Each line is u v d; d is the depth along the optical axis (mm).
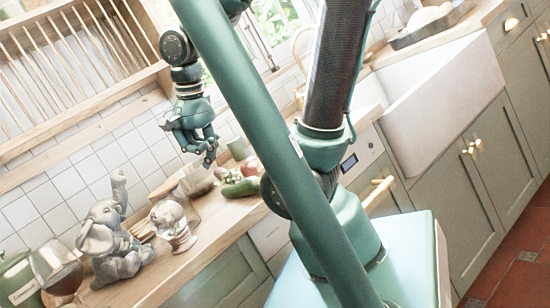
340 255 412
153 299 710
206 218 951
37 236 1213
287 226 887
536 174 1411
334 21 431
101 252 825
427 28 1478
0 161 1135
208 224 895
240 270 834
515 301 1152
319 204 401
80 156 1289
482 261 1223
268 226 864
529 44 1473
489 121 1297
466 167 1220
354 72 468
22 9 1082
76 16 1181
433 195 1149
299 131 538
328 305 536
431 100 1107
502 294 1198
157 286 719
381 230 631
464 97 1183
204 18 360
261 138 388
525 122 1402
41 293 917
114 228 861
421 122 1080
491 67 1263
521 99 1416
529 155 1398
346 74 463
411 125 1059
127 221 1323
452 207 1186
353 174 994
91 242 837
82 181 1287
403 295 473
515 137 1376
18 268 965
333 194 574
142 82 1349
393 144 1057
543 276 1173
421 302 448
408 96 1060
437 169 1154
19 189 1199
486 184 1263
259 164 1068
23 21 1011
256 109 378
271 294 644
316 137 515
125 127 1365
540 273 1189
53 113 1270
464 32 1329
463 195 1216
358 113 1044
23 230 1197
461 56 1188
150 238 1070
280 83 1688
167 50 592
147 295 707
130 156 1366
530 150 1407
